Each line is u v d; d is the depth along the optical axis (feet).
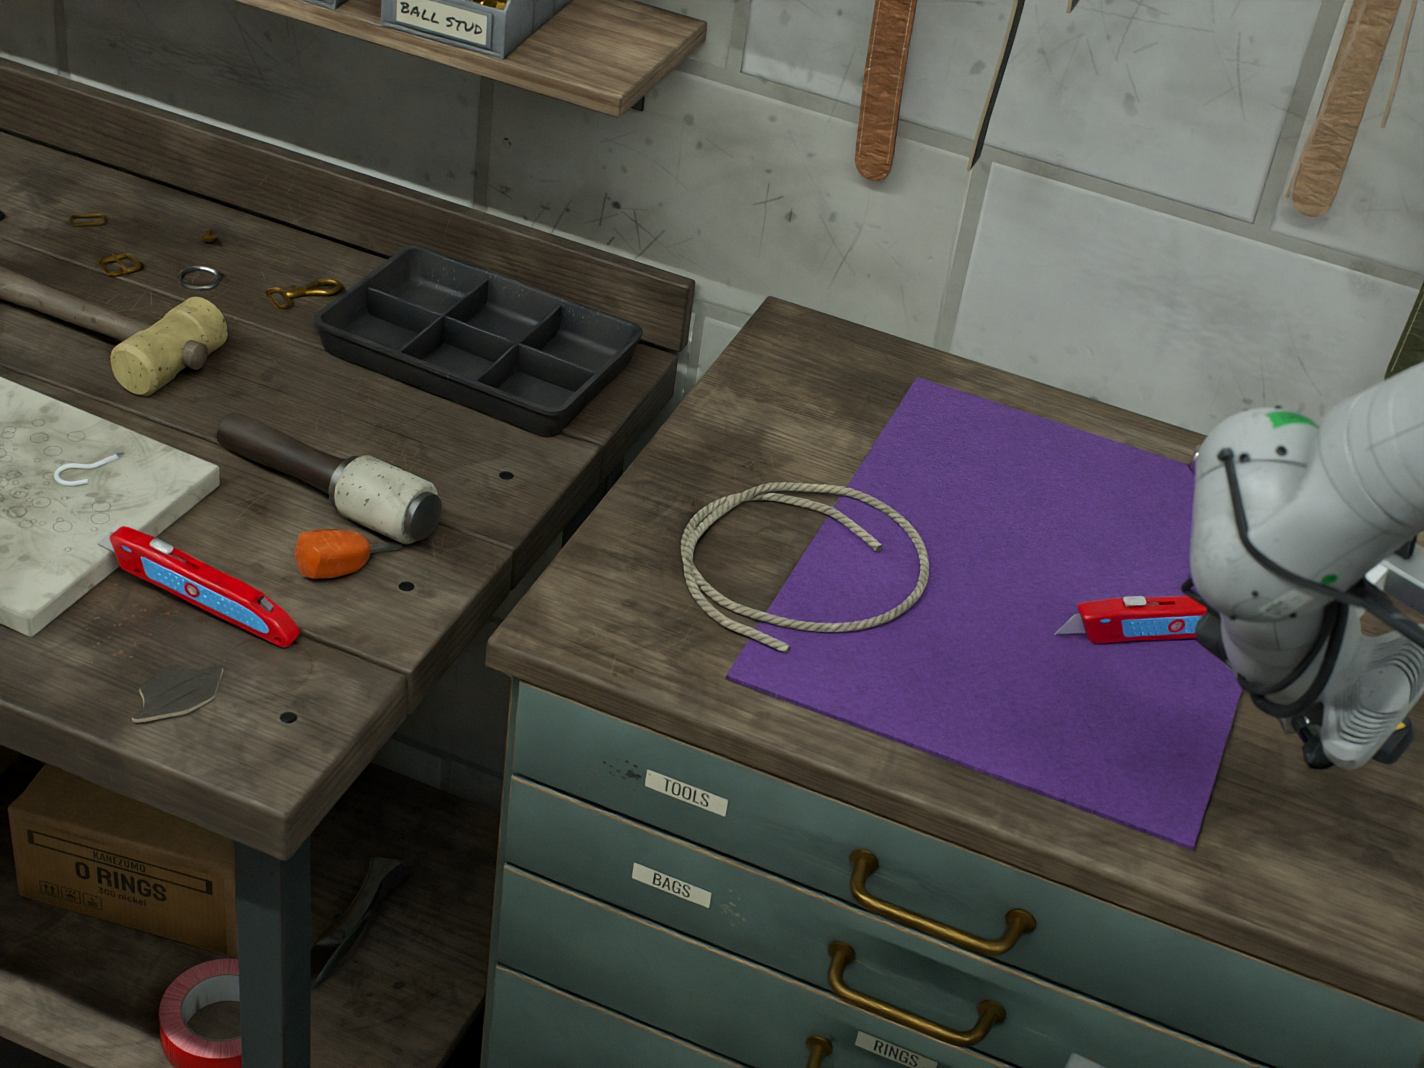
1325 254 5.151
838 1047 4.775
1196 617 4.723
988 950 4.238
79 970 6.513
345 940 6.635
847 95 5.404
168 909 6.541
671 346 5.983
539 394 5.708
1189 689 4.634
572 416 5.604
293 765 4.456
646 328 5.981
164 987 6.504
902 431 5.319
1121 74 5.091
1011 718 4.474
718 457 5.140
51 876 6.587
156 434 5.342
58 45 6.334
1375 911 4.168
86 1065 6.243
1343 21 4.816
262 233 6.217
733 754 4.376
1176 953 4.211
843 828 4.378
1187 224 5.244
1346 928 4.118
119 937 6.638
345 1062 6.367
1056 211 5.363
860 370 5.554
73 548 4.835
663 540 4.839
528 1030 5.194
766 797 4.415
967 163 5.384
